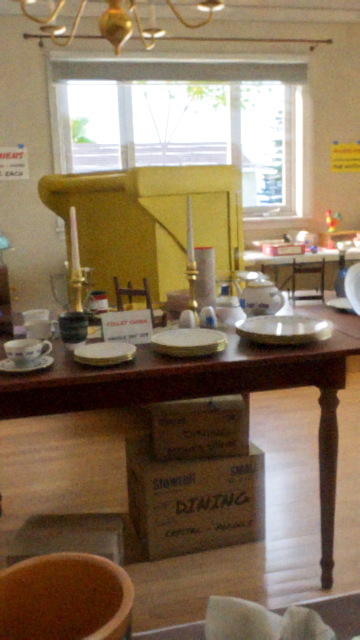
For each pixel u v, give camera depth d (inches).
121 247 120.23
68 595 14.97
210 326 73.48
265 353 63.30
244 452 80.70
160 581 75.67
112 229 121.30
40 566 14.77
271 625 15.58
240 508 82.00
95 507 94.44
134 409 137.48
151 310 74.56
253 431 122.15
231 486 81.00
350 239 193.38
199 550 81.37
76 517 78.88
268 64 175.54
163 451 79.85
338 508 91.41
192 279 77.62
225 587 74.04
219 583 74.84
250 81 175.45
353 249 175.53
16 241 170.73
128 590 13.50
